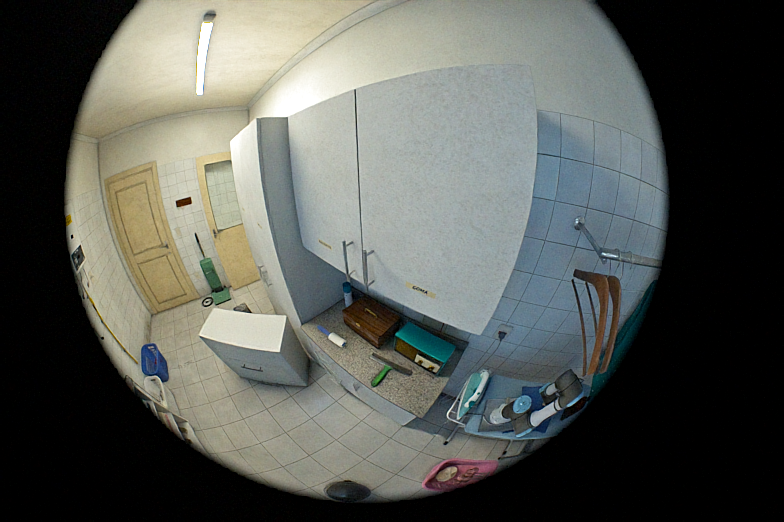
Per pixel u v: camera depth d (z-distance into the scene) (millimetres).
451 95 315
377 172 495
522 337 512
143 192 1169
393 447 453
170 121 1335
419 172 412
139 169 1068
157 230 1383
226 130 2039
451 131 339
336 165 601
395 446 461
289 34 798
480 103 282
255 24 589
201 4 230
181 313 1427
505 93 242
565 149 348
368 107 461
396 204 477
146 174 1181
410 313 984
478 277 360
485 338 660
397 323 924
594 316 145
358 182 553
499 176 294
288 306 1084
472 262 366
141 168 1094
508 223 297
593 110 217
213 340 775
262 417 596
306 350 1377
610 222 228
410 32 587
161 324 1031
